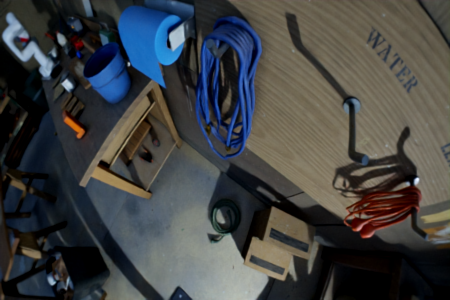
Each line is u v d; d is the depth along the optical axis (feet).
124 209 3.906
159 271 3.429
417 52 0.309
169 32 1.101
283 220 2.730
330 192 1.731
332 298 2.829
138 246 3.592
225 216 4.178
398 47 0.387
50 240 2.911
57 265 1.760
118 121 1.858
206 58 1.054
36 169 3.672
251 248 3.192
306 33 0.753
